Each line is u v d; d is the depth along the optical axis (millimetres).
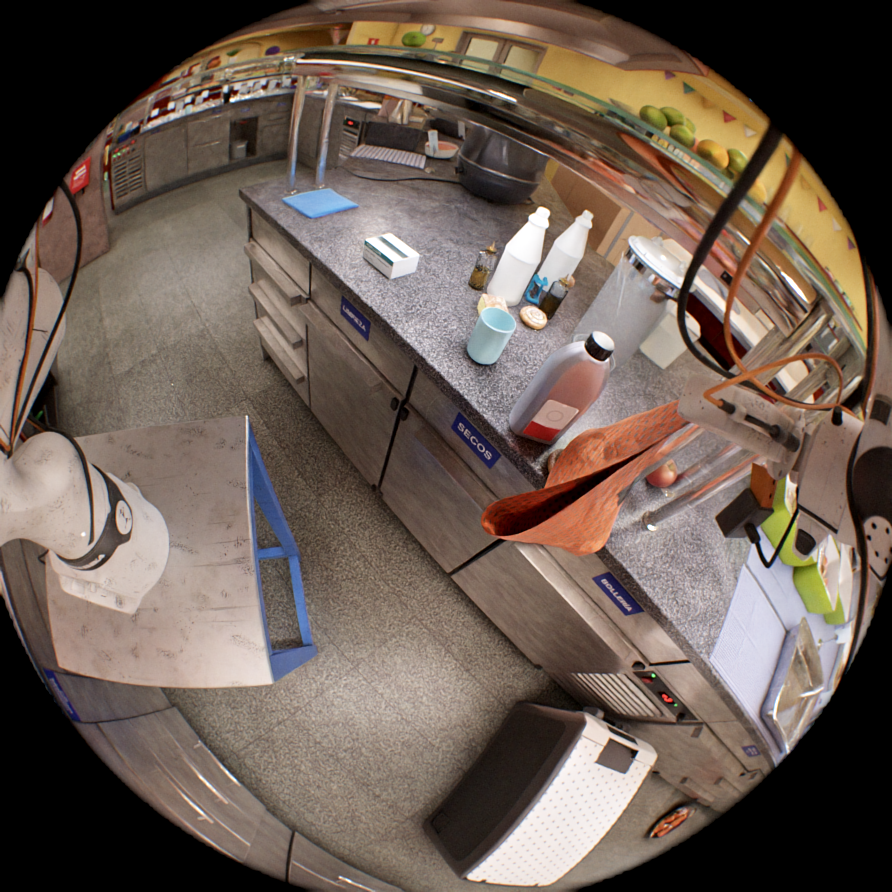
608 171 344
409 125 1321
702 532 666
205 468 454
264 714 943
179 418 1391
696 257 100
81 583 275
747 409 181
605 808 621
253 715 927
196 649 336
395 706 1085
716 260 312
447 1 1126
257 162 2885
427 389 797
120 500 293
